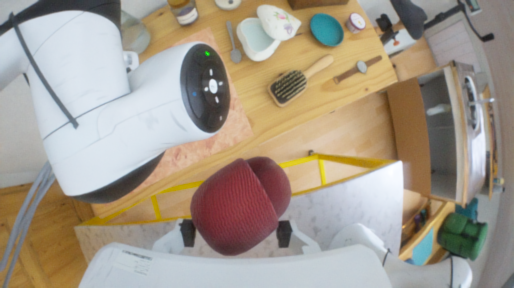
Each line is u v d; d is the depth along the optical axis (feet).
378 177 1.543
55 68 0.208
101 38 0.289
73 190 0.293
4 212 0.960
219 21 1.549
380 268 0.298
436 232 3.204
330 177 4.556
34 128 1.507
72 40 0.221
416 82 2.943
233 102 1.563
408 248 3.147
